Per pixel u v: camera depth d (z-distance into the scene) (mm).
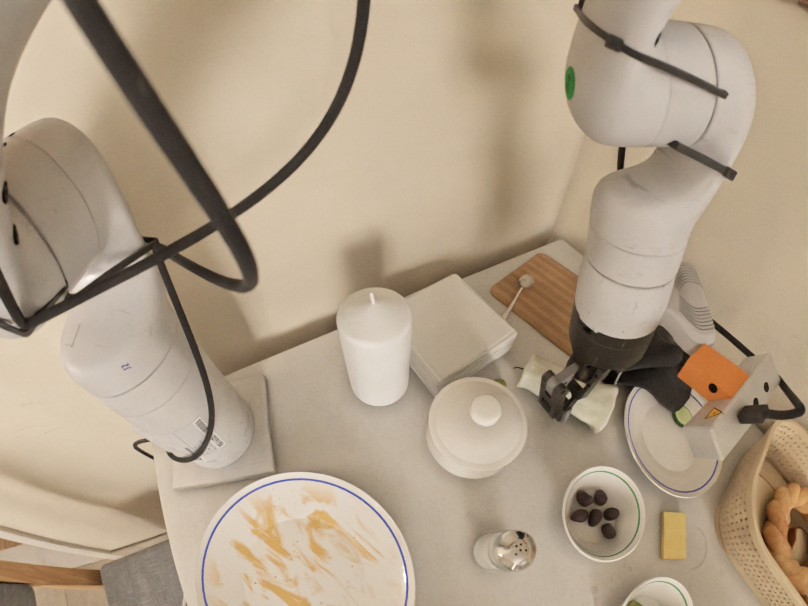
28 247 82
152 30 147
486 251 568
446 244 498
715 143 112
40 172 86
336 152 306
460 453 266
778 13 145
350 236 392
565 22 305
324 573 239
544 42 317
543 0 272
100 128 170
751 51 199
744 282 326
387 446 333
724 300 362
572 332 262
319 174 314
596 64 108
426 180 392
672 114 107
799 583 140
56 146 93
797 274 251
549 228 631
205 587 205
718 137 109
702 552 229
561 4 283
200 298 331
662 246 156
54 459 325
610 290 196
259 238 326
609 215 169
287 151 279
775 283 283
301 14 197
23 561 517
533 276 516
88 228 118
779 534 186
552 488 301
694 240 381
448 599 230
